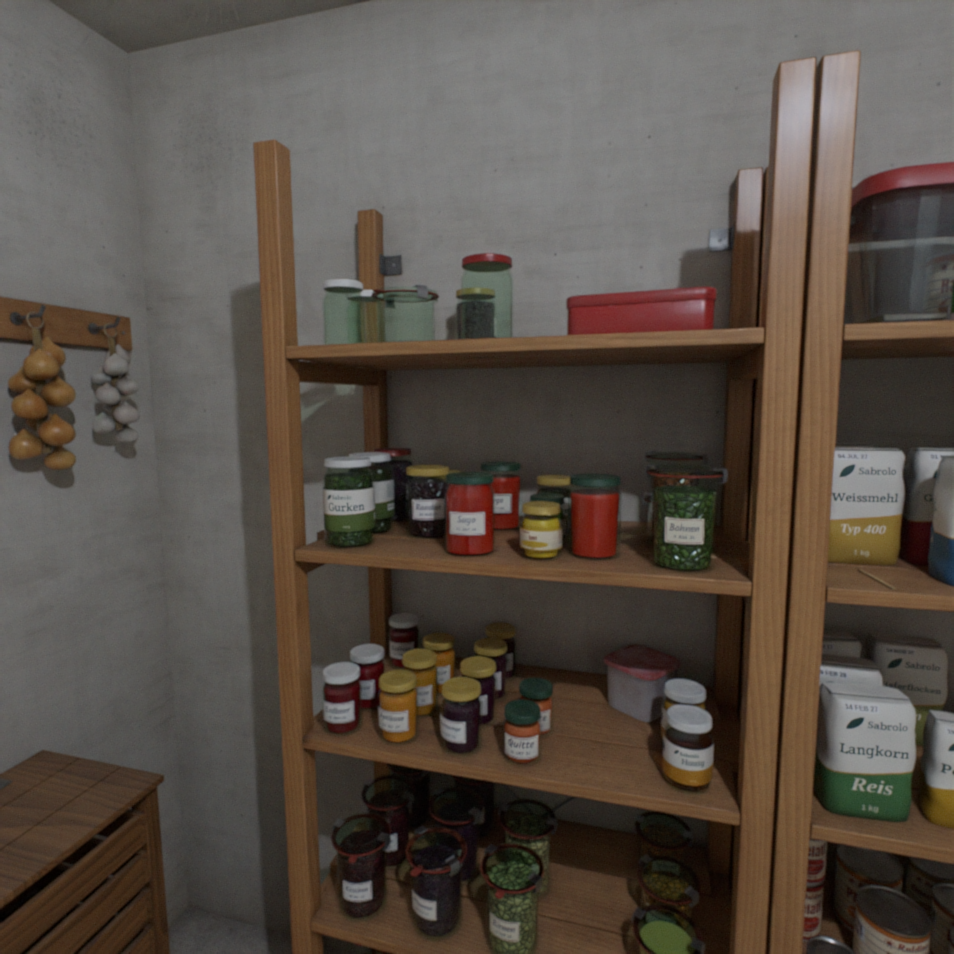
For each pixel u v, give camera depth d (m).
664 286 1.168
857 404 1.098
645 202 1.160
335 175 1.334
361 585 1.438
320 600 1.475
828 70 0.716
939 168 0.735
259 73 1.358
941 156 1.020
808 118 0.727
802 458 0.773
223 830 1.651
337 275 1.361
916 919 0.955
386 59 1.271
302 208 1.366
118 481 1.457
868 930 0.960
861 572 0.851
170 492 1.567
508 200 1.233
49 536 1.292
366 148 1.307
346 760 1.509
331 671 1.066
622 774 0.939
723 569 0.872
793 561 0.791
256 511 1.498
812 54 1.055
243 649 1.560
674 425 1.193
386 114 1.285
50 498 1.292
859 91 1.042
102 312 1.402
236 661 1.571
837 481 0.886
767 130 1.088
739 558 0.935
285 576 1.019
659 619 1.246
